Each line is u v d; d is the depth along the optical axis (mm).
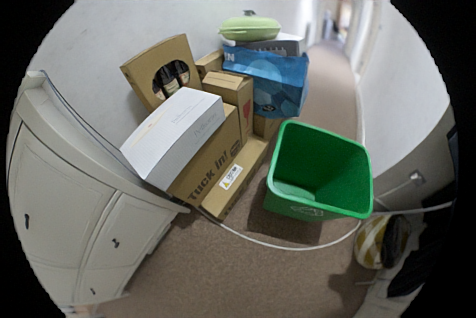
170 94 445
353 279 463
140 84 310
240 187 718
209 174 582
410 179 299
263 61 418
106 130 364
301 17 1097
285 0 635
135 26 221
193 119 347
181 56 364
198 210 851
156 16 247
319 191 759
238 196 797
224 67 516
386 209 552
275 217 779
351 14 1034
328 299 444
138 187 405
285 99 520
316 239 674
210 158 525
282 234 725
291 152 612
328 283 510
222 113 433
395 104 393
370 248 408
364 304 272
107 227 323
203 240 758
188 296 579
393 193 452
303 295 510
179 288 607
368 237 463
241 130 637
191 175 467
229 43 623
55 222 124
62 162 145
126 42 243
